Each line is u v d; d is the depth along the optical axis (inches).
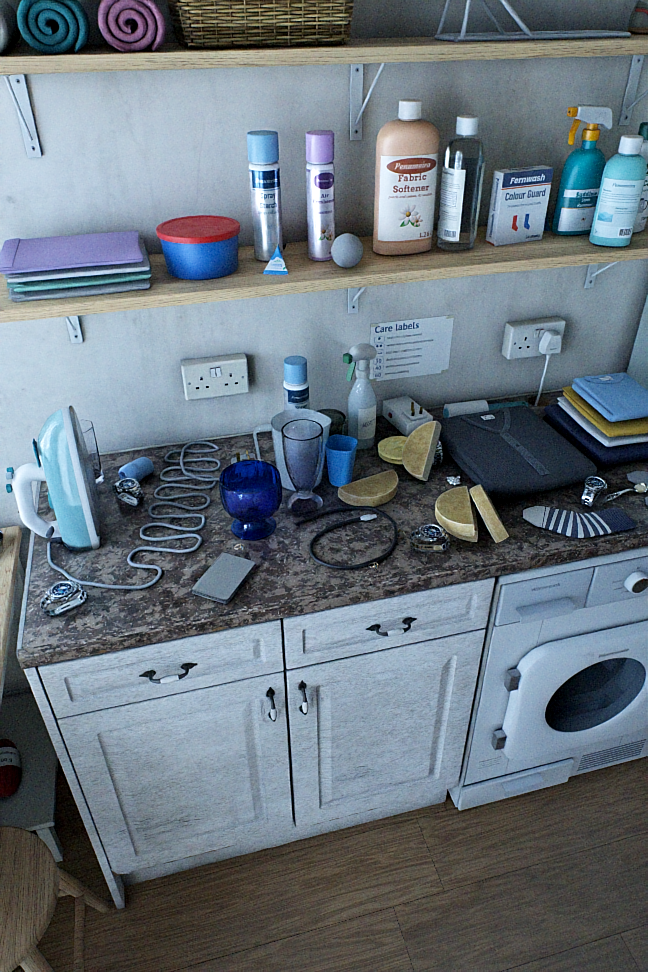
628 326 72.06
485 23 52.74
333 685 55.61
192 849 63.38
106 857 60.81
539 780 71.70
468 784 71.22
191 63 41.00
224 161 53.46
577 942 63.36
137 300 47.92
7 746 69.32
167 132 51.37
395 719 60.16
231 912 65.67
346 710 57.64
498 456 60.48
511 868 68.76
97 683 48.53
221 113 51.58
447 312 65.73
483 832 71.73
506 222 55.97
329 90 52.57
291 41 43.05
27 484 50.88
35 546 53.83
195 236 48.65
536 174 54.69
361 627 52.34
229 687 52.27
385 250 54.50
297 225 57.59
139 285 48.83
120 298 47.69
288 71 51.17
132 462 60.56
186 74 49.64
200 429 65.95
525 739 65.53
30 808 66.85
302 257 54.78
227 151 53.12
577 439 63.83
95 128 50.06
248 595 49.26
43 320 56.63
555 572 55.28
